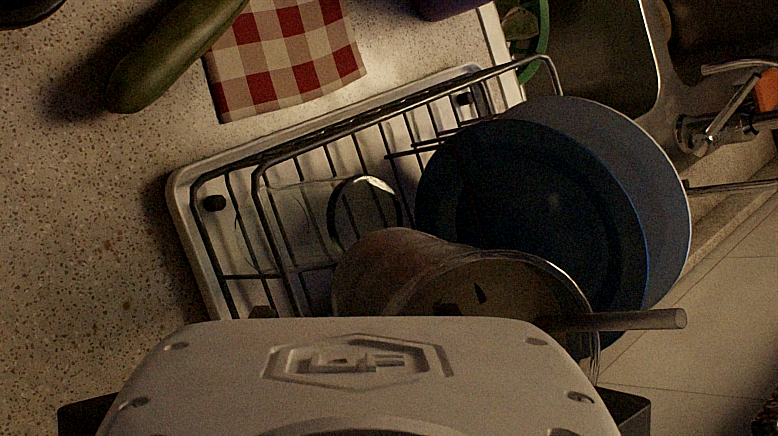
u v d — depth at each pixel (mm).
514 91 788
